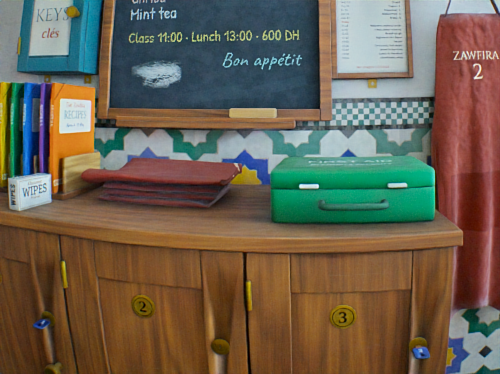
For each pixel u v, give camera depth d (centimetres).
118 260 53.3
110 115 93.9
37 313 52.5
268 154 94.0
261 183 93.1
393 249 51.8
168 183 67.5
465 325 86.9
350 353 51.4
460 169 87.5
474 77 90.1
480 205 84.8
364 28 96.7
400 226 56.3
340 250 52.0
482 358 85.2
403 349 51.2
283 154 93.9
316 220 58.8
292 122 86.9
